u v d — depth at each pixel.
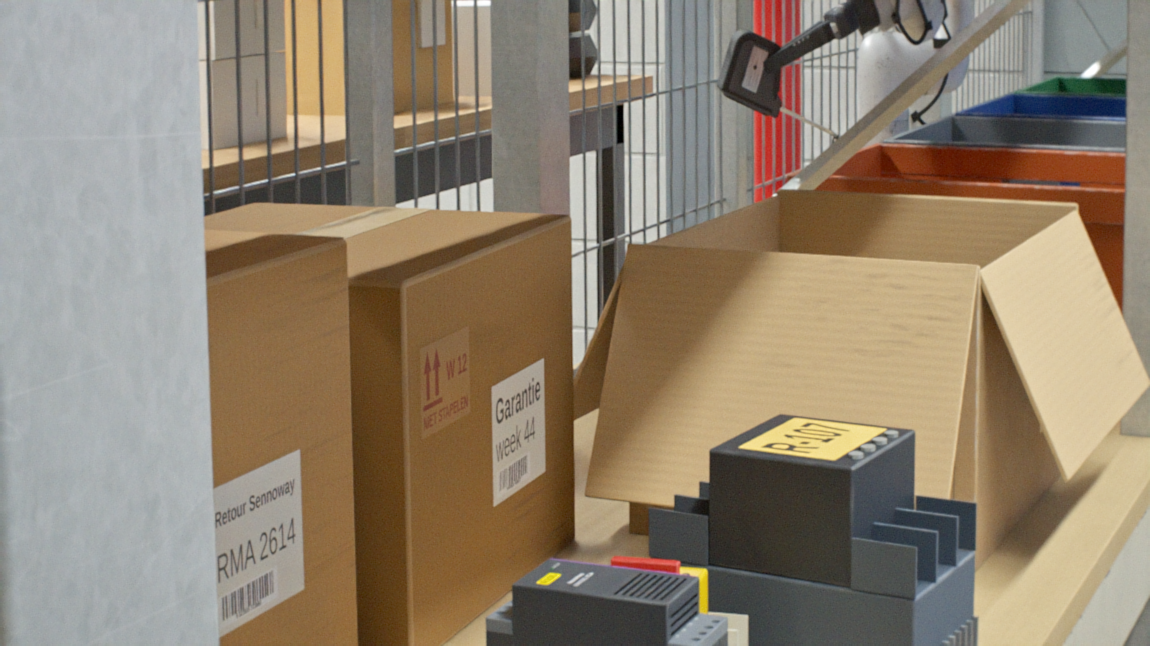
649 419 1.655
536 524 1.642
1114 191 2.155
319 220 1.687
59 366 0.453
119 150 0.469
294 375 1.302
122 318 0.473
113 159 0.467
